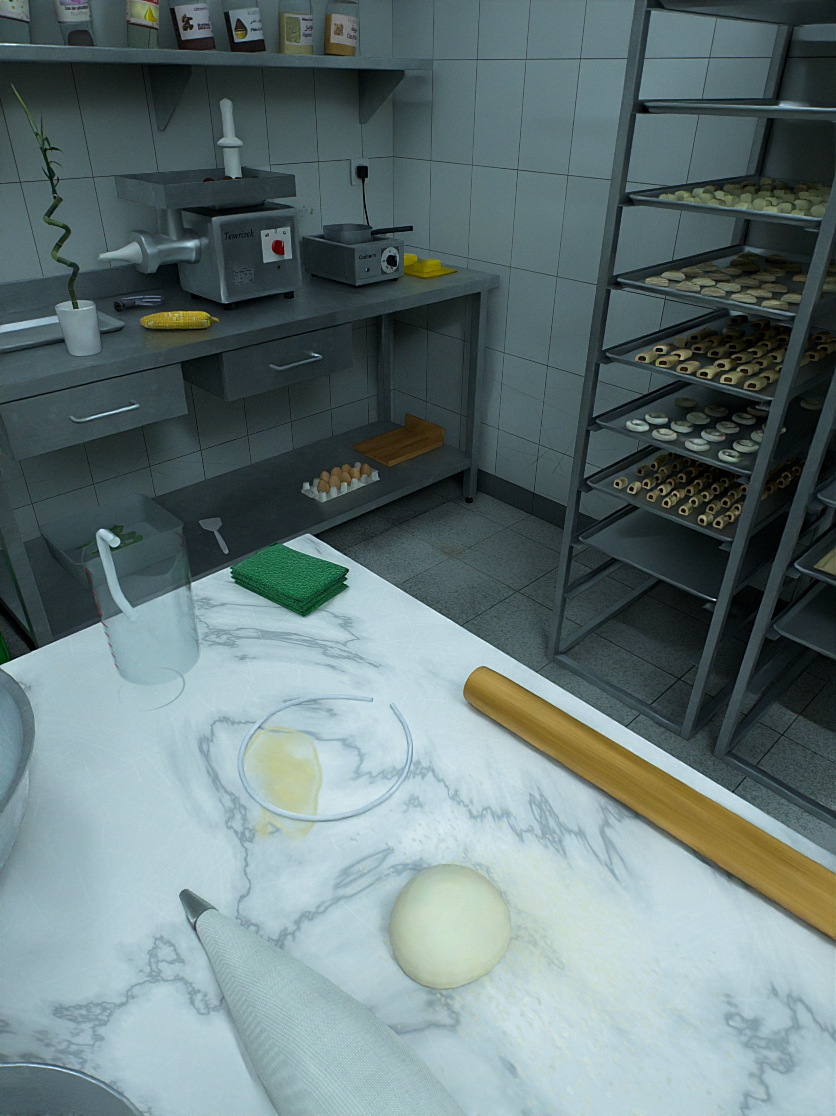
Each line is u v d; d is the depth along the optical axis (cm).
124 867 63.8
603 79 214.5
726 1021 53.9
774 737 197.8
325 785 71.4
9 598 212.0
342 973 56.5
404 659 87.1
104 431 183.5
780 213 136.9
